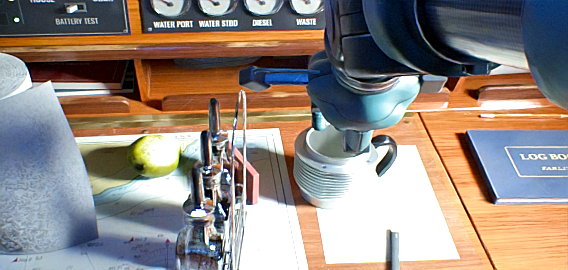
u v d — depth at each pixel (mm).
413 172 926
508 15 220
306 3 842
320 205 855
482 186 908
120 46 848
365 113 542
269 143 968
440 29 275
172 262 778
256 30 861
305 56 1165
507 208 874
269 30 863
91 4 813
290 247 804
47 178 729
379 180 910
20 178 712
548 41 178
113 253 785
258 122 1007
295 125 1006
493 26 231
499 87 1066
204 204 622
